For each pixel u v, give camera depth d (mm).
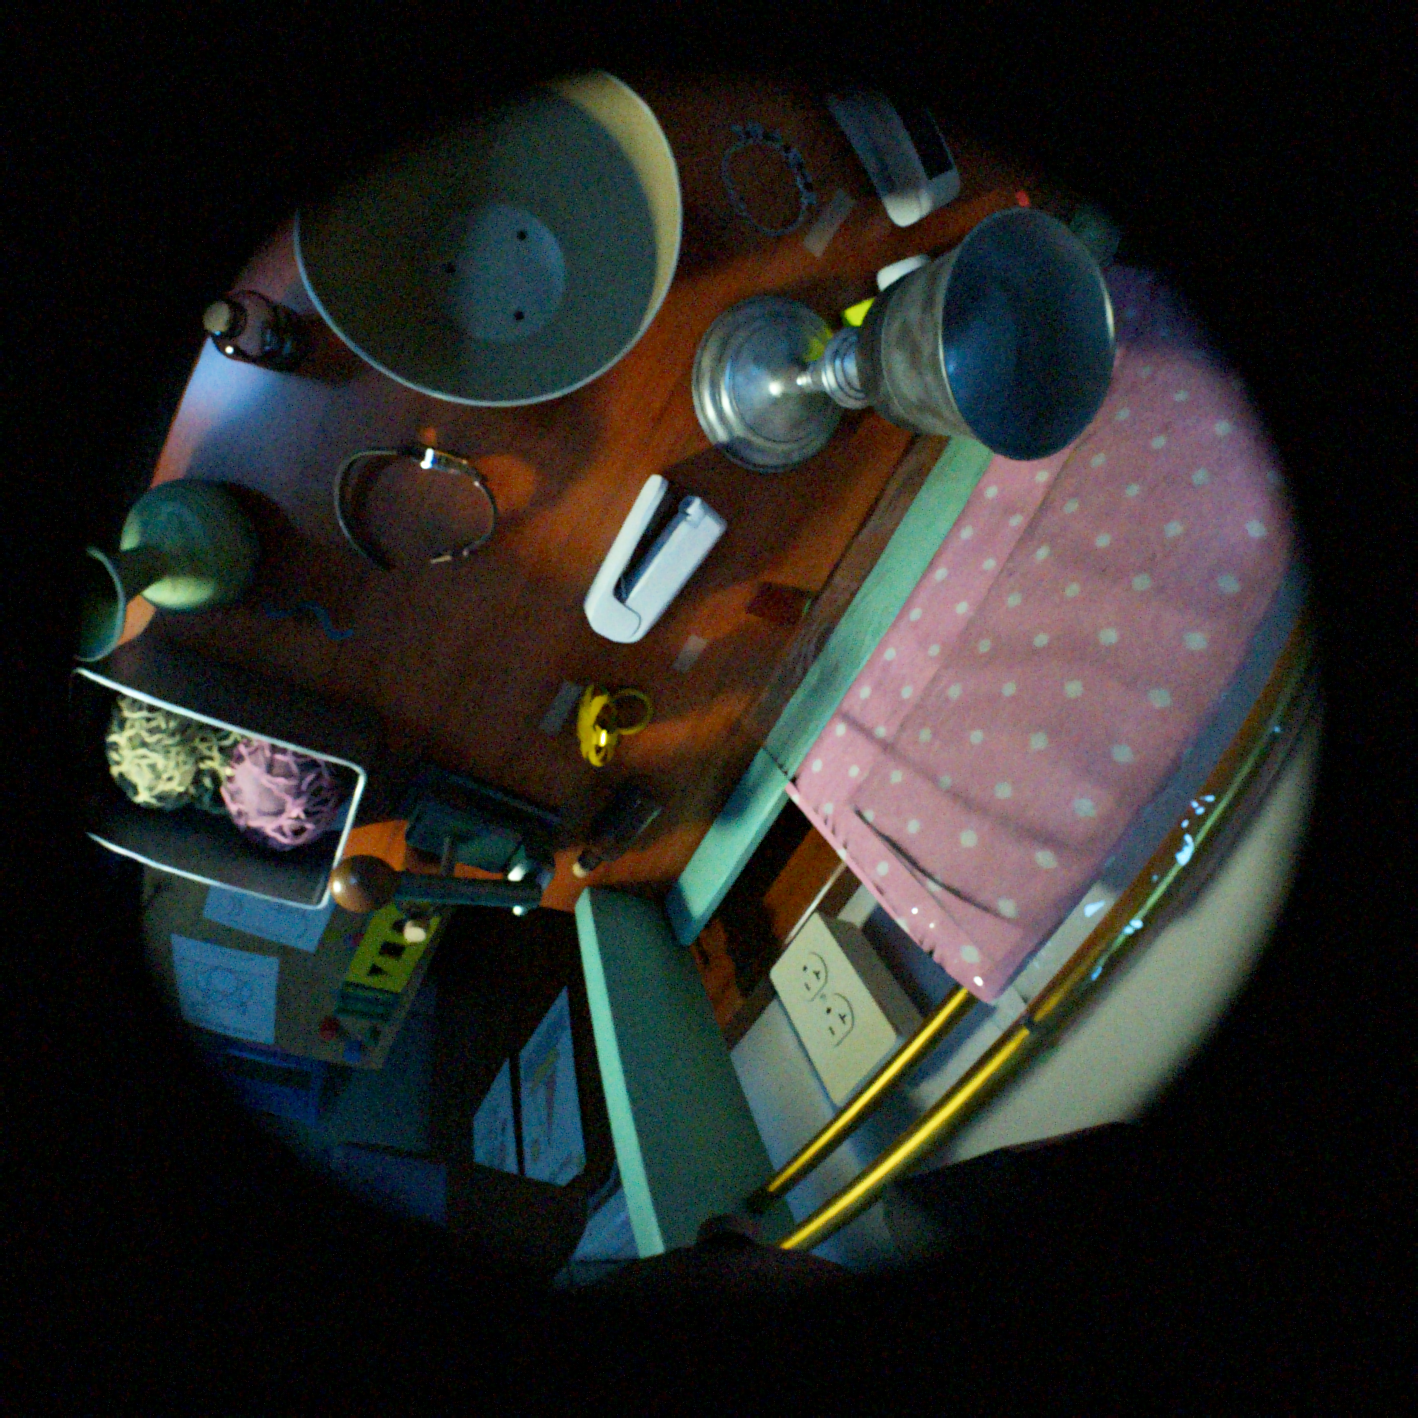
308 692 381
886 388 226
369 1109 1168
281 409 311
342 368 313
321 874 384
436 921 831
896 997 367
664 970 473
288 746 313
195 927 805
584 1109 674
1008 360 236
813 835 521
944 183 328
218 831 363
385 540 361
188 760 319
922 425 230
